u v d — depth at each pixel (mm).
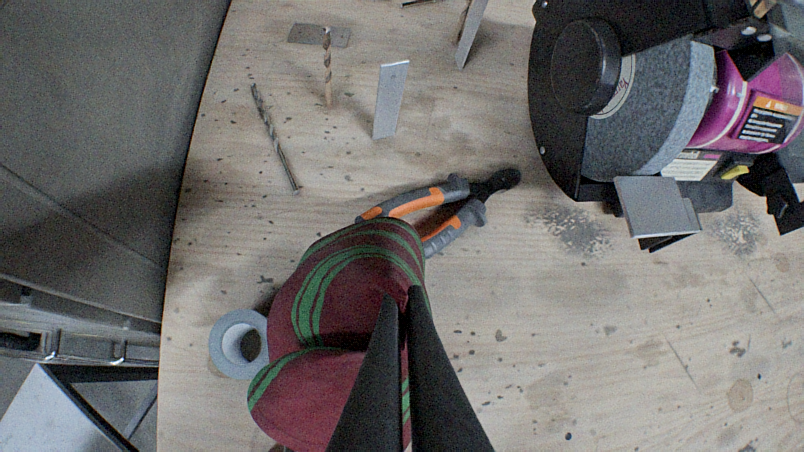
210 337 266
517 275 373
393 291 95
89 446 390
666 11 204
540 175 421
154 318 303
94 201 219
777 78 263
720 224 441
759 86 259
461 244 377
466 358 337
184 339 306
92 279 215
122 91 245
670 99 226
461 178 385
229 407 292
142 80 273
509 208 399
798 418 352
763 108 264
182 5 328
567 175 350
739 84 254
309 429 148
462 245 376
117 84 237
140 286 282
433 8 502
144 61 272
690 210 266
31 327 361
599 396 338
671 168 367
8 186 141
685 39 204
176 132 350
